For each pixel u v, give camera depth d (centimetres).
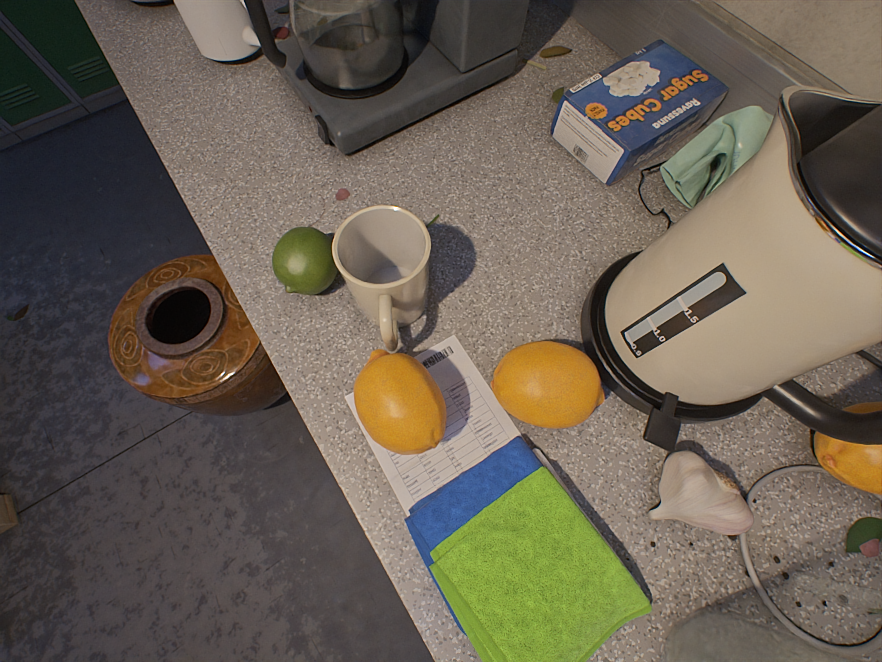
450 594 28.5
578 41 54.2
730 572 31.1
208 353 85.8
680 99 42.6
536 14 56.3
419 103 45.6
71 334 135.9
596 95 42.8
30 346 134.3
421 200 44.3
